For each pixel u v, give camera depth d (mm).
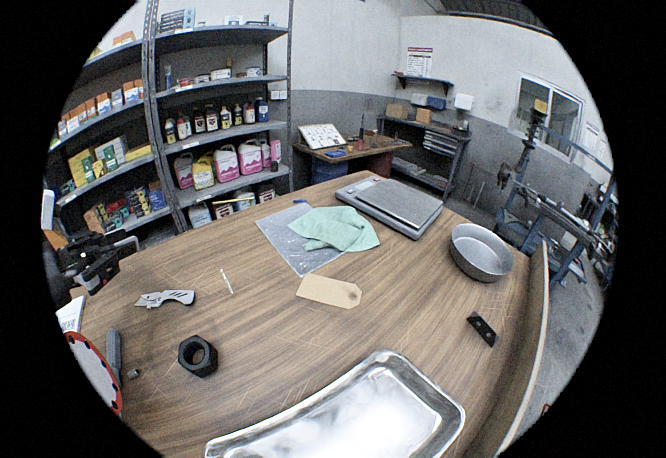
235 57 1244
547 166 1367
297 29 1397
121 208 985
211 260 315
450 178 2234
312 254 344
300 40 1490
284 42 1416
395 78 2564
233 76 1336
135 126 972
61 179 544
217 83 964
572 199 1154
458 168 2358
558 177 1271
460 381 157
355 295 278
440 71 2011
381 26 1888
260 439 109
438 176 2649
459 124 2167
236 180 1492
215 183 1450
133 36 470
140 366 134
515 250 352
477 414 112
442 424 114
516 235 1861
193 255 319
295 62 1608
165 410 102
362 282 298
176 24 590
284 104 1797
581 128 783
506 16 1426
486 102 1736
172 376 143
